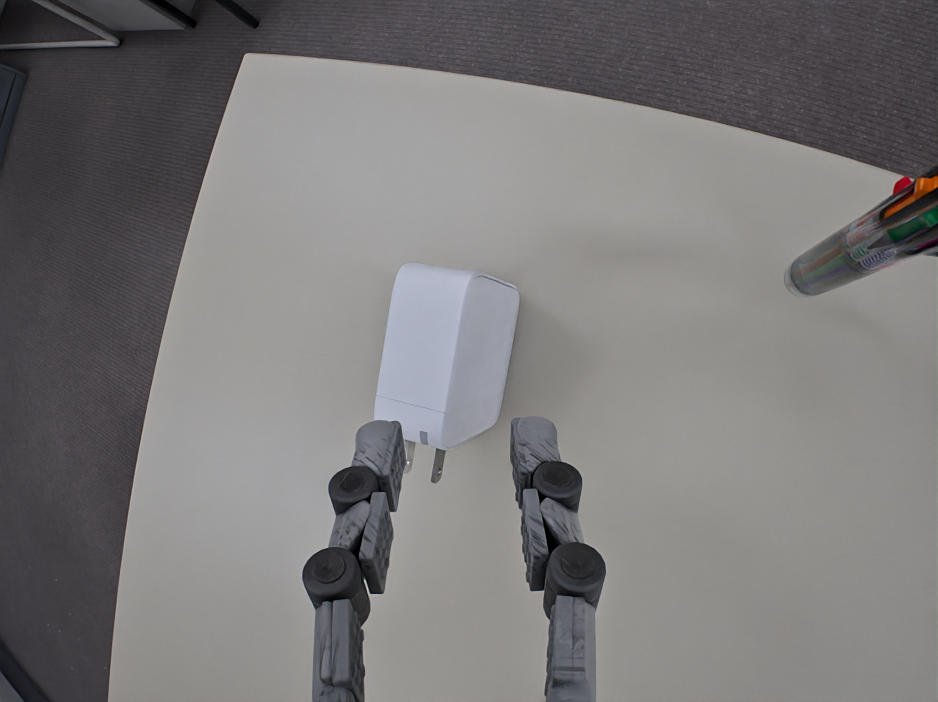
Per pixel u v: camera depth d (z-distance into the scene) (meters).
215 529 0.302
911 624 0.174
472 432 0.202
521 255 0.233
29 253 1.637
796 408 0.193
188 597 0.313
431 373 0.172
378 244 0.259
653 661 0.212
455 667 0.246
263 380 0.286
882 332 0.181
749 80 0.836
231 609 0.299
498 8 1.002
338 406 0.268
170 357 0.315
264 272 0.286
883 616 0.179
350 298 0.265
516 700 0.234
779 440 0.195
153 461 0.322
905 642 0.175
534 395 0.231
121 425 1.422
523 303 0.233
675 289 0.210
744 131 0.199
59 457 1.559
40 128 1.638
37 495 1.625
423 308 0.172
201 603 0.309
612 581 0.219
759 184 0.197
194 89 1.318
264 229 0.286
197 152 1.306
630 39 0.909
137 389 1.391
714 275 0.204
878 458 0.181
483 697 0.240
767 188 0.196
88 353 1.484
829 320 0.188
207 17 1.310
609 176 0.219
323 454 0.272
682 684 0.207
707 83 0.862
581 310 0.224
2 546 1.758
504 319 0.213
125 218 1.417
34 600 1.673
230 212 0.296
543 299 0.230
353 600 0.108
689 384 0.208
